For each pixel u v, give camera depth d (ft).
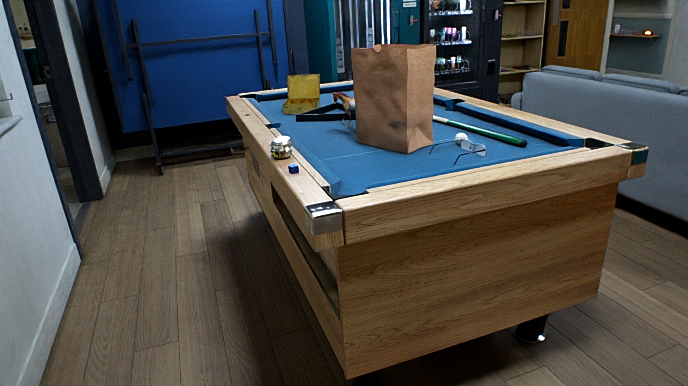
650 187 8.091
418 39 13.769
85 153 10.987
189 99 12.668
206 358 5.931
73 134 10.748
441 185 3.918
